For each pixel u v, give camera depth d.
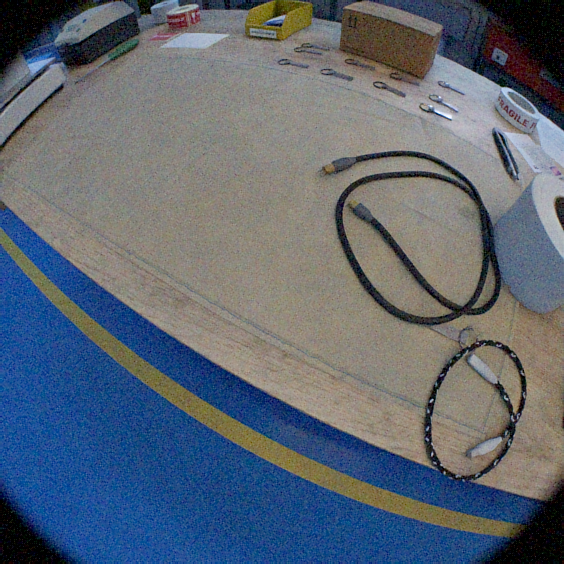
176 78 0.509
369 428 0.268
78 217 0.374
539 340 0.289
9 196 0.413
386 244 0.343
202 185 0.383
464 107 0.471
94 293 1.312
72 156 0.432
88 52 0.587
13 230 1.507
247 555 0.864
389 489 0.962
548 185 0.254
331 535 0.895
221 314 0.315
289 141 0.412
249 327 0.310
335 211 0.361
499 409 0.262
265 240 0.348
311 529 0.911
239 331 0.309
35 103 0.516
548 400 0.257
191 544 0.878
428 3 1.177
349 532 0.896
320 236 0.348
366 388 0.283
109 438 1.054
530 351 0.285
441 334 0.299
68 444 1.027
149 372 1.170
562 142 0.466
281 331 0.307
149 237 0.354
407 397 0.277
